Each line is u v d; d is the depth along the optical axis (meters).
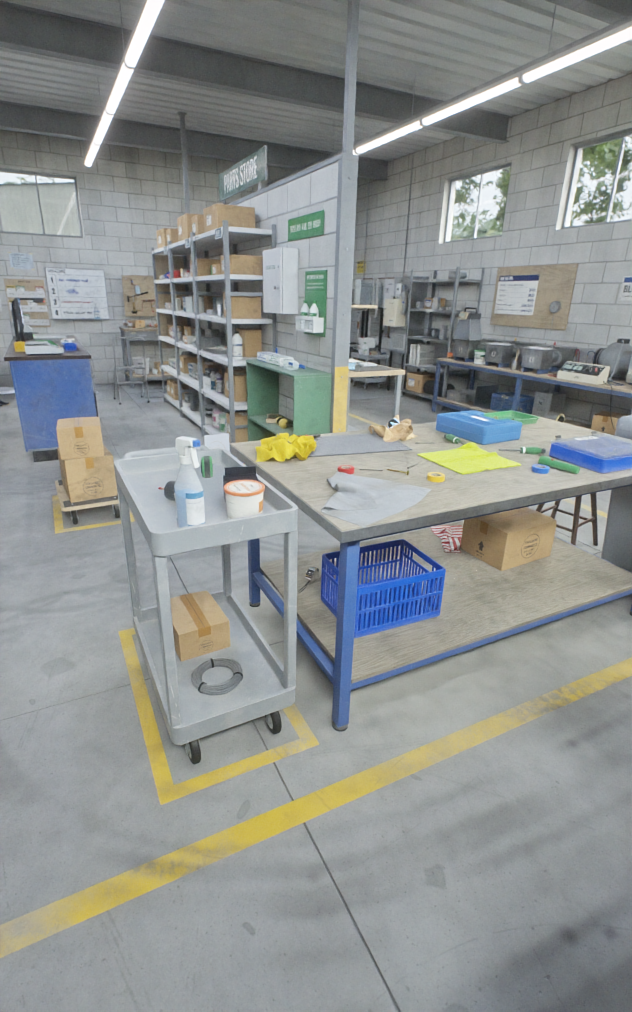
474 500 1.688
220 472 1.950
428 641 1.954
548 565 2.539
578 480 1.901
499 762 1.700
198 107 5.979
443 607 2.172
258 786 1.598
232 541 1.418
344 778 1.631
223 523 1.387
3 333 7.720
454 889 1.330
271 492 1.635
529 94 5.371
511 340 6.350
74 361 4.439
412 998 1.121
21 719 1.827
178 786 1.591
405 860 1.397
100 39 4.215
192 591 2.638
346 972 1.162
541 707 1.934
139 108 6.061
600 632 2.384
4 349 7.792
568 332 5.778
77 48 4.171
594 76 4.937
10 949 1.189
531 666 2.151
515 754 1.731
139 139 6.617
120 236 7.962
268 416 4.386
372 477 1.883
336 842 1.439
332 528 1.492
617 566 2.544
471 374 7.103
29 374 4.324
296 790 1.587
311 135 6.899
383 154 7.729
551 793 1.597
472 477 1.907
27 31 4.009
